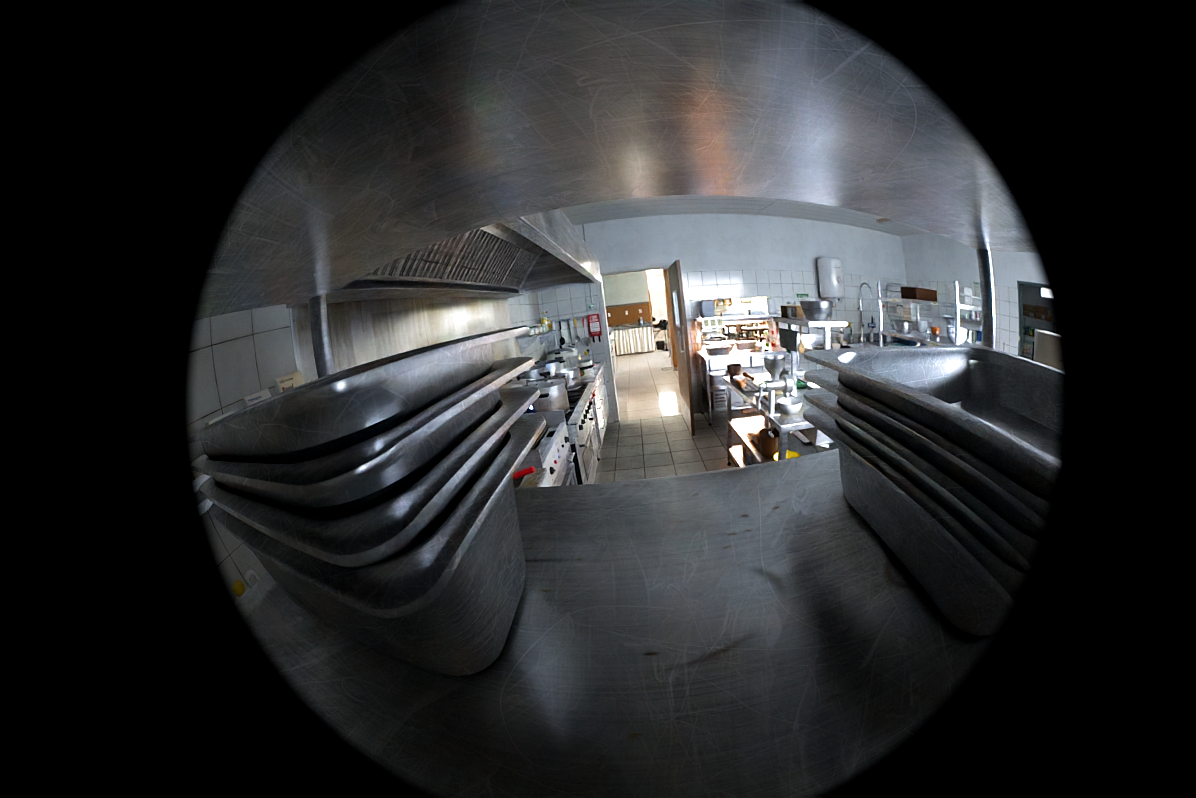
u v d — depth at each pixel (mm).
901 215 206
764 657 114
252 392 525
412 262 1300
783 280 4223
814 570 161
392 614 54
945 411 89
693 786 54
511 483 170
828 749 51
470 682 108
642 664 124
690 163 172
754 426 2838
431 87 56
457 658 100
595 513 265
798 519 214
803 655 107
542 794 51
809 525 204
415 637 86
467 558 110
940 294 3228
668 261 4214
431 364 102
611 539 230
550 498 295
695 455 3514
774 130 115
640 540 225
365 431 71
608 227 4090
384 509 67
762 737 70
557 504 284
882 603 116
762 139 128
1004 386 178
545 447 1878
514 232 2217
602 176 187
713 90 86
